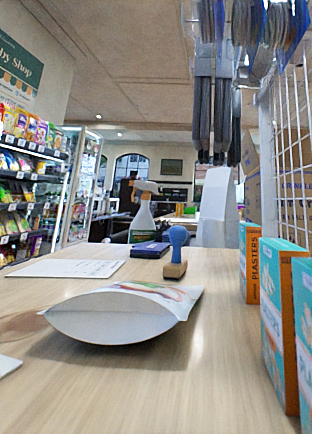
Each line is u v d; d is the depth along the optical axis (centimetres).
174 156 965.8
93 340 19.0
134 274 38.7
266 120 67.6
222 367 17.9
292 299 15.5
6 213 220.5
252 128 723.6
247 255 30.4
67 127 296.2
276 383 15.6
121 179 707.0
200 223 96.5
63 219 266.7
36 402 14.3
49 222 289.9
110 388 15.5
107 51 378.4
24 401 14.3
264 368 17.9
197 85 38.1
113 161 964.9
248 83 71.4
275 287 16.5
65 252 51.8
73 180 279.0
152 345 20.2
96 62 410.7
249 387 16.0
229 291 33.0
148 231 75.6
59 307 20.5
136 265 43.9
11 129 202.6
